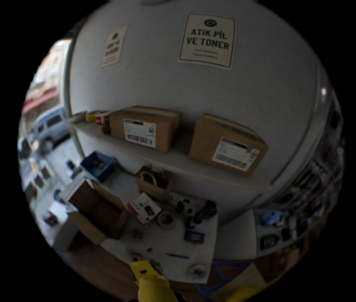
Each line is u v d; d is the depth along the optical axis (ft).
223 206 2.206
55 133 4.464
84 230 0.549
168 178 1.833
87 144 2.661
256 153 0.643
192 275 0.636
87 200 1.124
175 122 0.897
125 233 1.158
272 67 0.572
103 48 0.801
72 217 0.569
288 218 1.137
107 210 1.398
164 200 1.767
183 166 0.776
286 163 1.129
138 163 2.111
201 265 0.817
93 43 0.654
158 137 0.805
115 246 0.849
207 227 1.570
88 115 1.113
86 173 1.919
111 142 0.860
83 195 1.057
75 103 1.777
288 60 0.357
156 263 0.536
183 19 0.494
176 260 0.922
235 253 1.215
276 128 0.963
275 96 0.765
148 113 0.880
